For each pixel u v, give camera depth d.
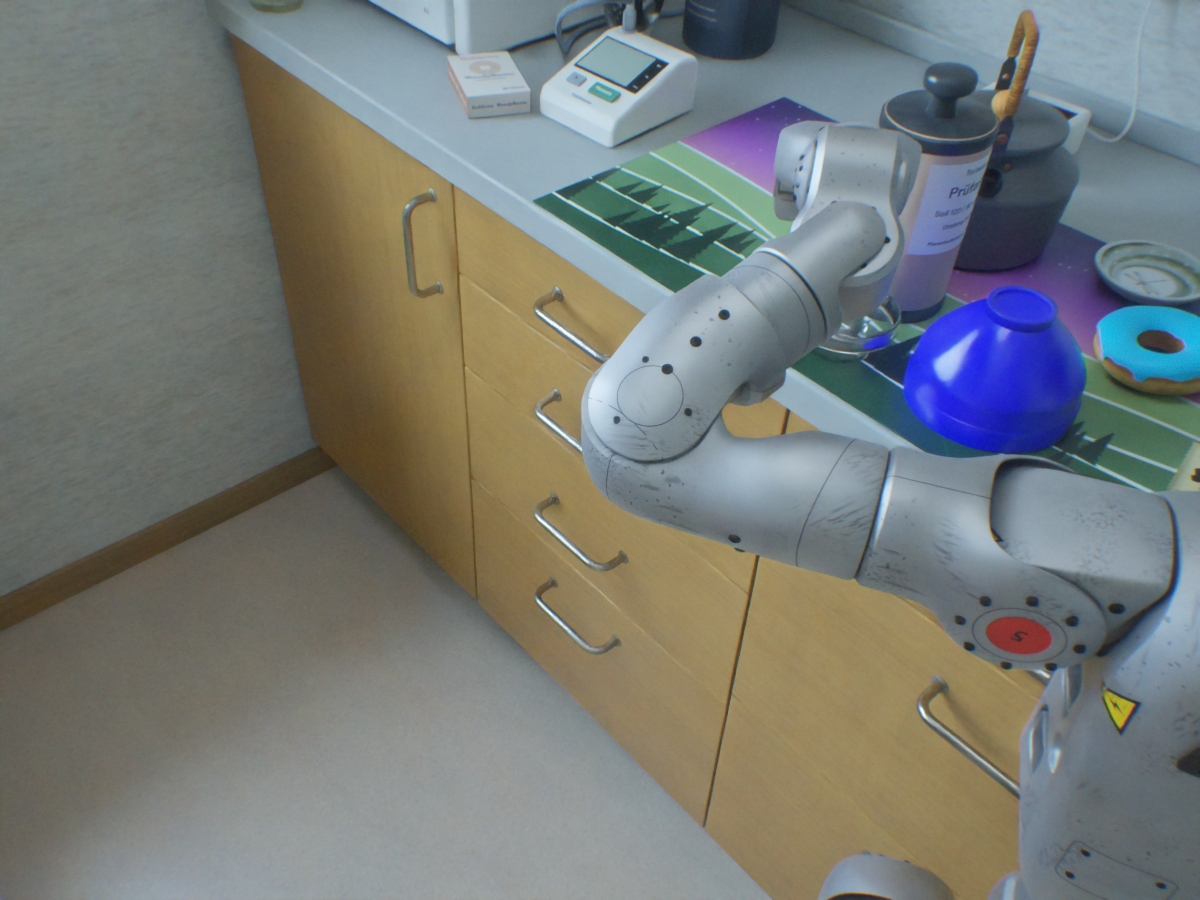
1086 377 0.839
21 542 1.731
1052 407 0.812
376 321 1.548
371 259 1.471
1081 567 0.461
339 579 1.882
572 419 1.252
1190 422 0.869
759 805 1.313
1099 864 0.529
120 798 1.577
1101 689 0.483
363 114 1.260
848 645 1.044
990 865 1.029
